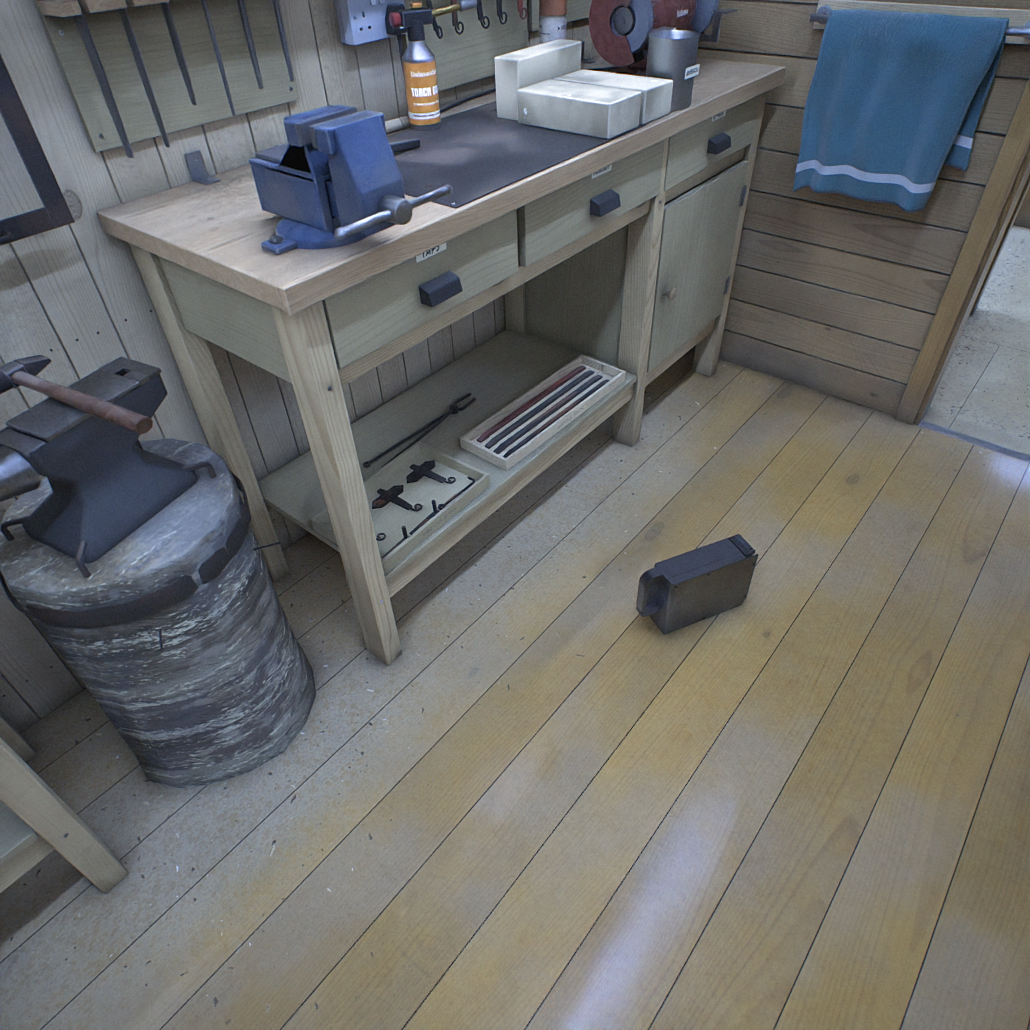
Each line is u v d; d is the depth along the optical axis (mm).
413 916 1192
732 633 1606
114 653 1112
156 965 1151
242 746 1355
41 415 1003
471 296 1275
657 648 1582
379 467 1700
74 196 1157
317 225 1026
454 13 1528
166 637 1120
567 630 1628
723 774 1359
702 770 1366
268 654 1310
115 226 1167
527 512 1931
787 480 1994
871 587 1693
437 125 1485
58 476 997
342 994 1112
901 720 1431
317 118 940
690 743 1409
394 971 1133
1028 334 2546
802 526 1855
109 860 1207
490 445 1729
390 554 1432
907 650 1556
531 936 1164
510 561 1796
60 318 1215
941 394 2284
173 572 1058
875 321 2084
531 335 2156
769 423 2198
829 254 2065
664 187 1652
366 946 1161
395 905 1206
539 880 1228
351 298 1064
